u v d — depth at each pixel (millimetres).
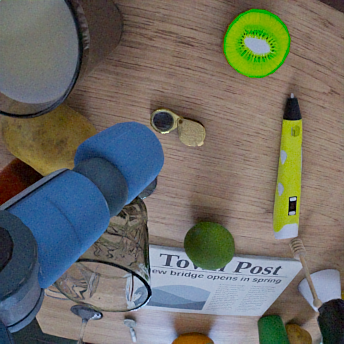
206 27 207
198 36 212
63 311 531
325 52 215
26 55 118
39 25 110
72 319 555
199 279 418
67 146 205
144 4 195
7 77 125
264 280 423
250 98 246
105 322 554
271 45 184
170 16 202
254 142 275
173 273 407
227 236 313
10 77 125
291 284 450
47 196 54
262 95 244
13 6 102
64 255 52
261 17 172
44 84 129
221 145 278
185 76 234
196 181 307
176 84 239
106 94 244
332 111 251
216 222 348
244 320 540
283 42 182
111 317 535
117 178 70
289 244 375
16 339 1663
